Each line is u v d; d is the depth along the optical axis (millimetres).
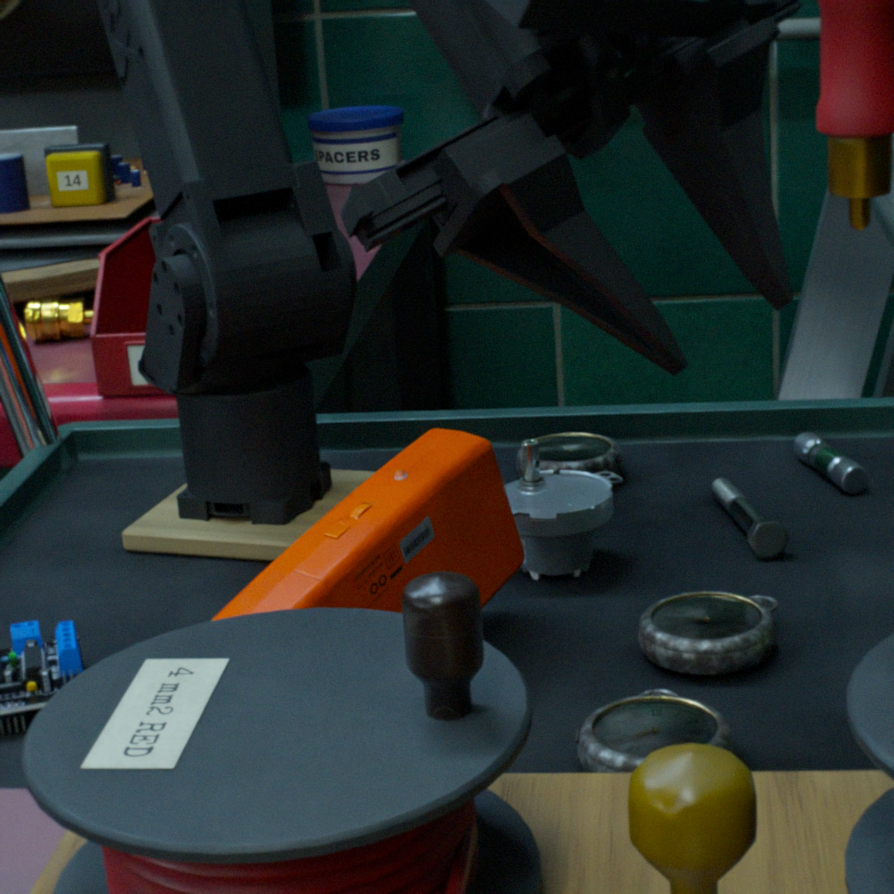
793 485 800
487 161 510
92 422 912
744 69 534
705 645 618
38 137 1188
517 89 517
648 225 1591
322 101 1589
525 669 642
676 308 1614
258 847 298
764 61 537
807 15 1516
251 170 730
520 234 559
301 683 356
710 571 714
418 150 1593
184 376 744
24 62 1312
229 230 725
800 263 1587
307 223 734
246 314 720
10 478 837
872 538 735
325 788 315
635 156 1573
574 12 497
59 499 849
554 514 700
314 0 1561
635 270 1606
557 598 700
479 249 556
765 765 564
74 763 330
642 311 527
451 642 328
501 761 321
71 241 1116
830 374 1329
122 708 350
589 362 1640
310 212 736
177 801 314
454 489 634
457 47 537
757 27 534
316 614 387
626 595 698
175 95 728
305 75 1582
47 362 1023
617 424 872
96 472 883
